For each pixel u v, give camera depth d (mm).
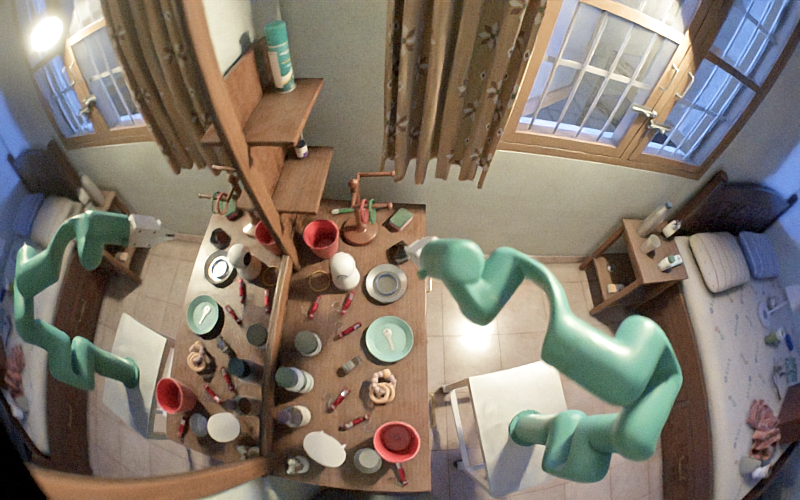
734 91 846
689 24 629
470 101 843
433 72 668
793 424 606
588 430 461
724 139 1008
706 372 1089
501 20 625
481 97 768
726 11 547
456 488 1062
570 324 394
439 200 1317
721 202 1339
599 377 336
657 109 914
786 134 918
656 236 1315
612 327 1674
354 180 789
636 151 1096
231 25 425
